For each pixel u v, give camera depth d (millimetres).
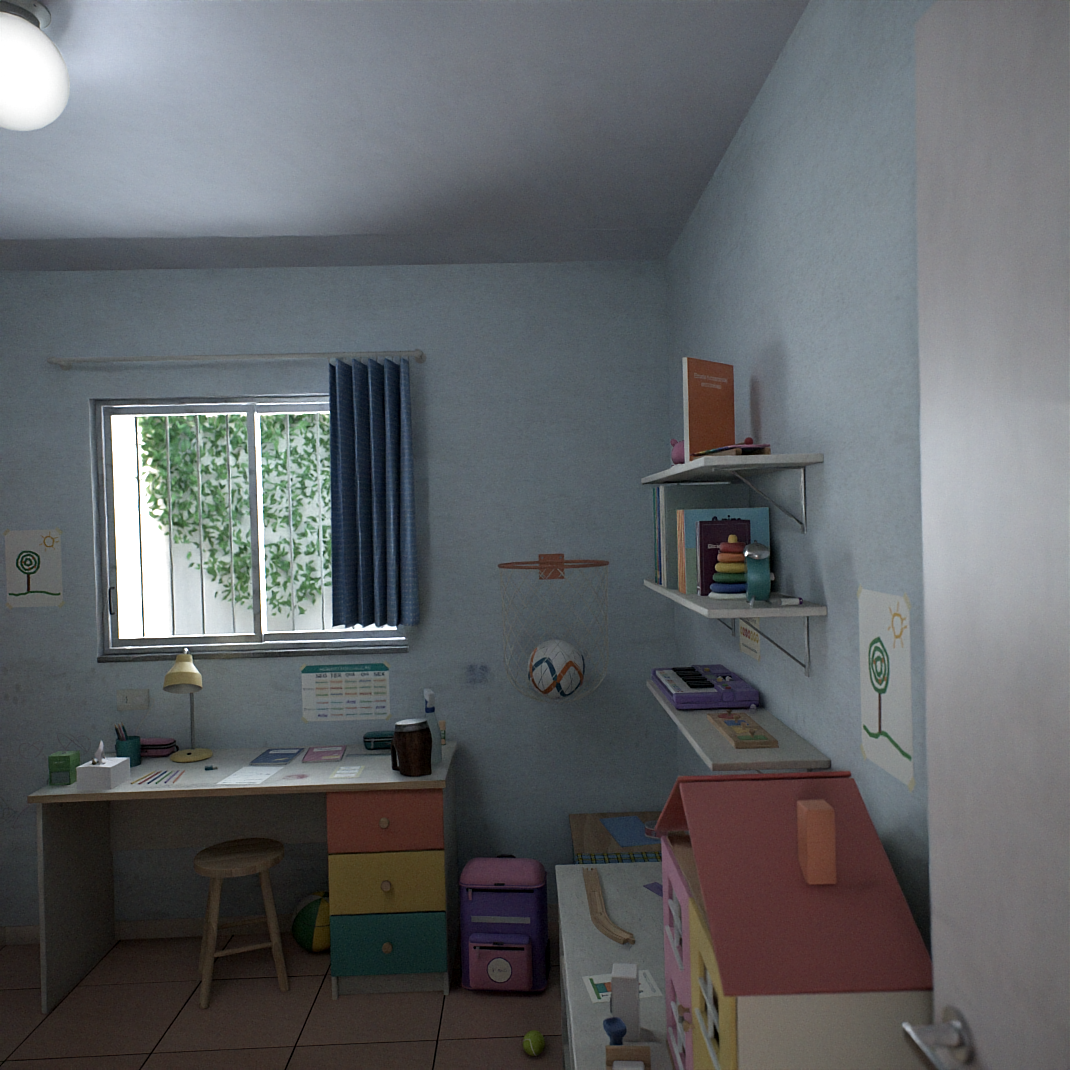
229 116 2234
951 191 900
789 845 1342
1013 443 805
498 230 3149
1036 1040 801
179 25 1832
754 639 2349
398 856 3033
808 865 1278
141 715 3549
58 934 3114
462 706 3574
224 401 3585
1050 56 743
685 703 2256
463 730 3575
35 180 2615
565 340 3558
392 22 1836
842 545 1691
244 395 3543
